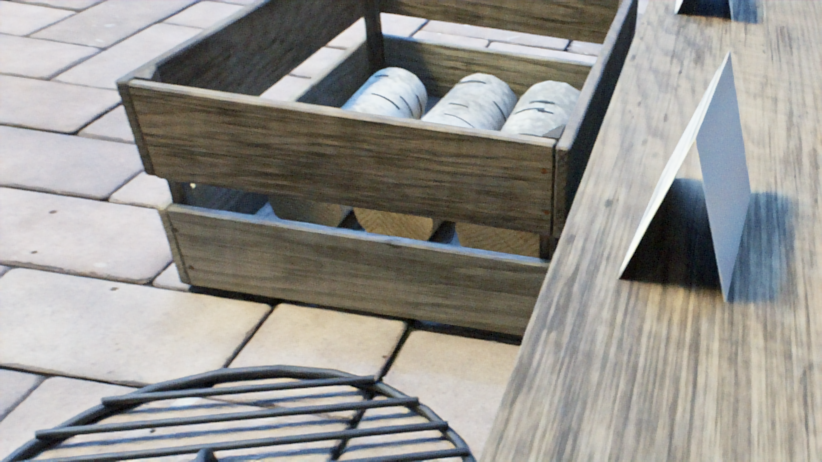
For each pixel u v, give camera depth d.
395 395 0.531
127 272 0.616
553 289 0.273
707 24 0.520
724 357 0.253
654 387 0.239
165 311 0.584
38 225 0.652
